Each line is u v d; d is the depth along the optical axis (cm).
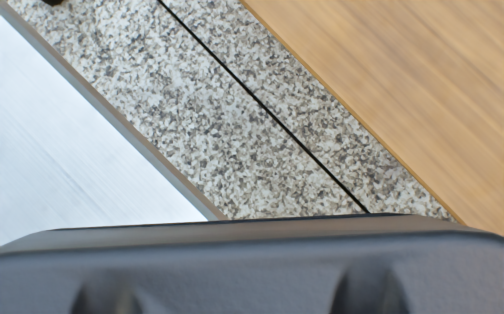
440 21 66.6
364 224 8.2
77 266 6.7
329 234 6.9
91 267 6.7
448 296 6.8
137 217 46.4
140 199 46.6
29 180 48.6
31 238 8.0
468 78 65.3
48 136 48.7
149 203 46.4
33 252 6.7
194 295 6.7
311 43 69.2
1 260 6.7
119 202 46.9
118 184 47.0
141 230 8.5
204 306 6.7
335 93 68.0
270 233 7.3
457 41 66.0
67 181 47.9
